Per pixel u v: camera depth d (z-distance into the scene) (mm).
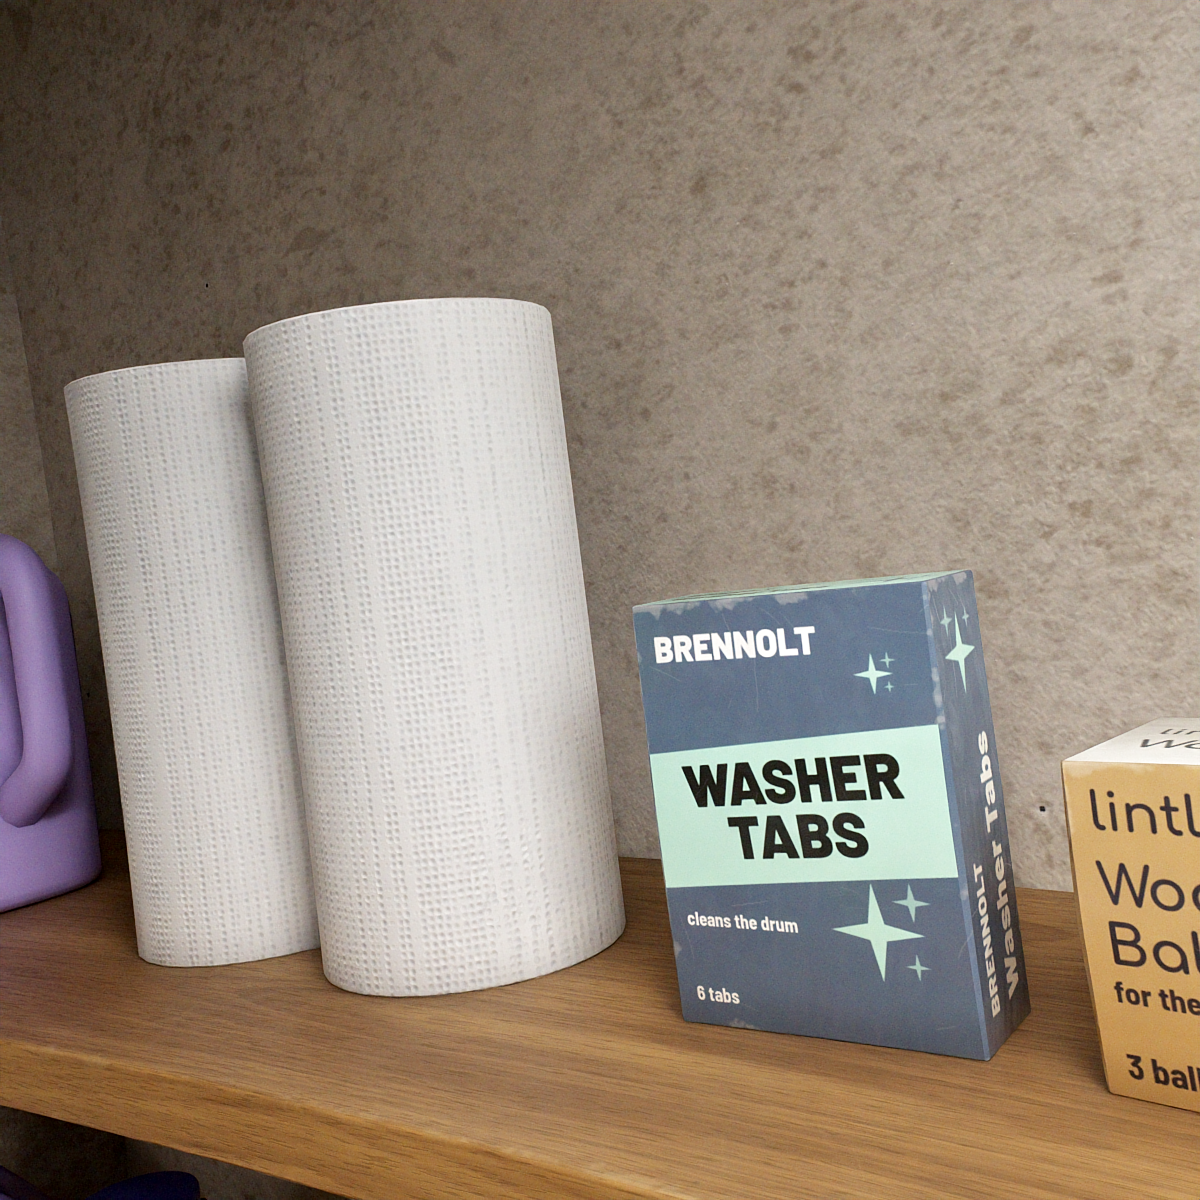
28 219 1063
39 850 843
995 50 595
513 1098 452
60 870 851
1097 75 571
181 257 956
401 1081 479
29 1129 1052
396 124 816
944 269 616
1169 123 556
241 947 650
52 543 1091
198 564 644
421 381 555
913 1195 363
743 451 690
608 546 750
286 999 587
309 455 565
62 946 734
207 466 643
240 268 919
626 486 738
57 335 1058
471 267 791
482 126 775
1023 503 604
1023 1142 386
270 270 900
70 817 859
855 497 654
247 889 649
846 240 644
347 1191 462
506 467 570
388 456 555
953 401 619
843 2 635
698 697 482
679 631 484
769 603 464
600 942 592
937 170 614
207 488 644
